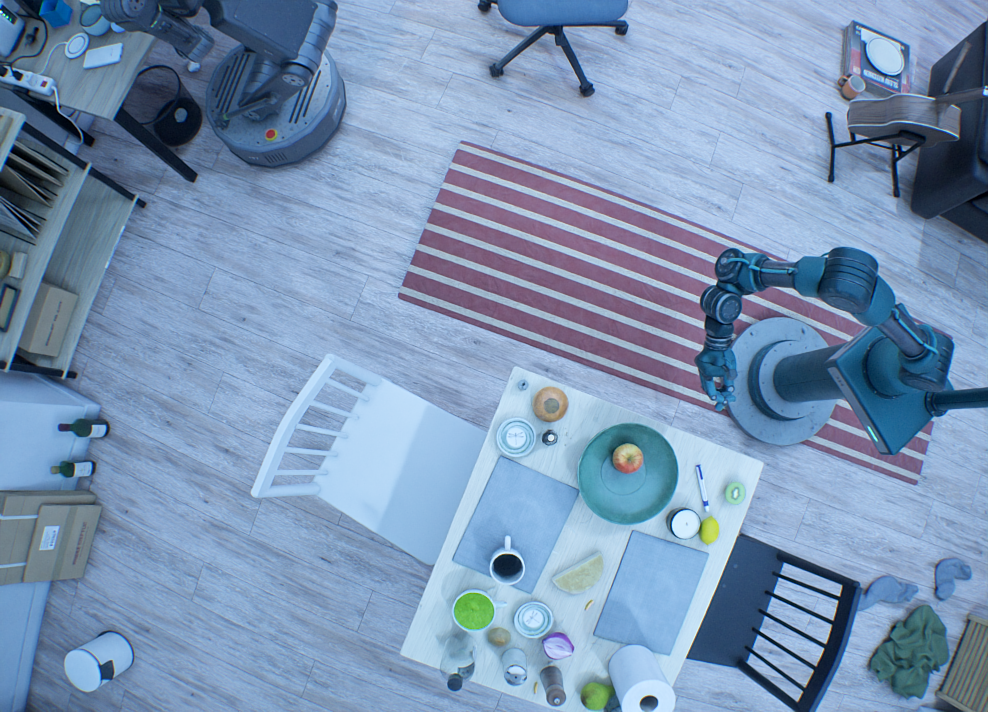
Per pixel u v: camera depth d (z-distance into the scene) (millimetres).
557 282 2464
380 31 2560
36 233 1980
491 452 1673
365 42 2554
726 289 1434
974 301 2500
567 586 1616
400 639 2333
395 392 1967
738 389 2391
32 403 1949
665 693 1392
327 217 2479
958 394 1507
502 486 1659
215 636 2315
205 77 2532
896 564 2386
